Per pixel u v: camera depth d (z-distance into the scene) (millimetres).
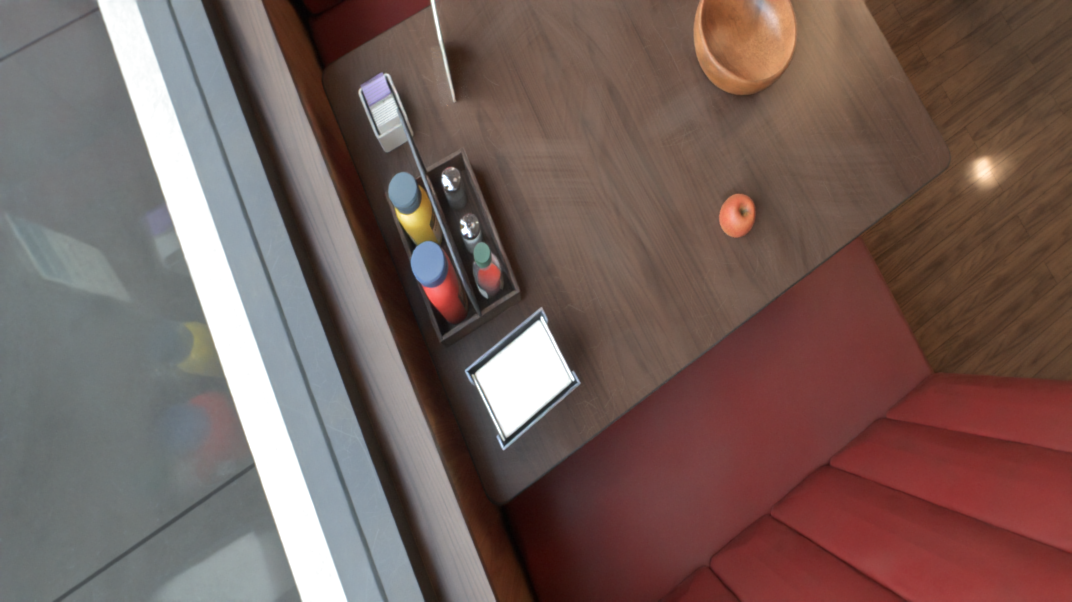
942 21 1835
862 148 901
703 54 843
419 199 677
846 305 1159
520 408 666
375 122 858
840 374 1131
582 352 817
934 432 952
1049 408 824
